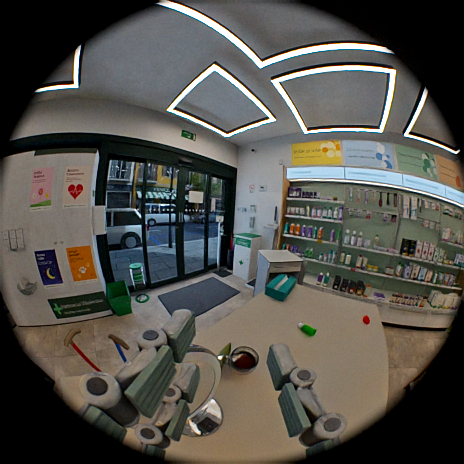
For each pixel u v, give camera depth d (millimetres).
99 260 1253
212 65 636
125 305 1234
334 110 1079
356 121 1071
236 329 471
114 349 704
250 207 2819
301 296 700
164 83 892
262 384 227
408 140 586
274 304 642
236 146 2869
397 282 993
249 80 949
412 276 701
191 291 2090
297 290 770
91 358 452
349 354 250
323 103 1037
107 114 906
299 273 1448
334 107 1023
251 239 2464
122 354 340
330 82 647
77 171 730
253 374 266
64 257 719
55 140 466
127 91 813
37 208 408
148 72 638
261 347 377
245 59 634
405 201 875
